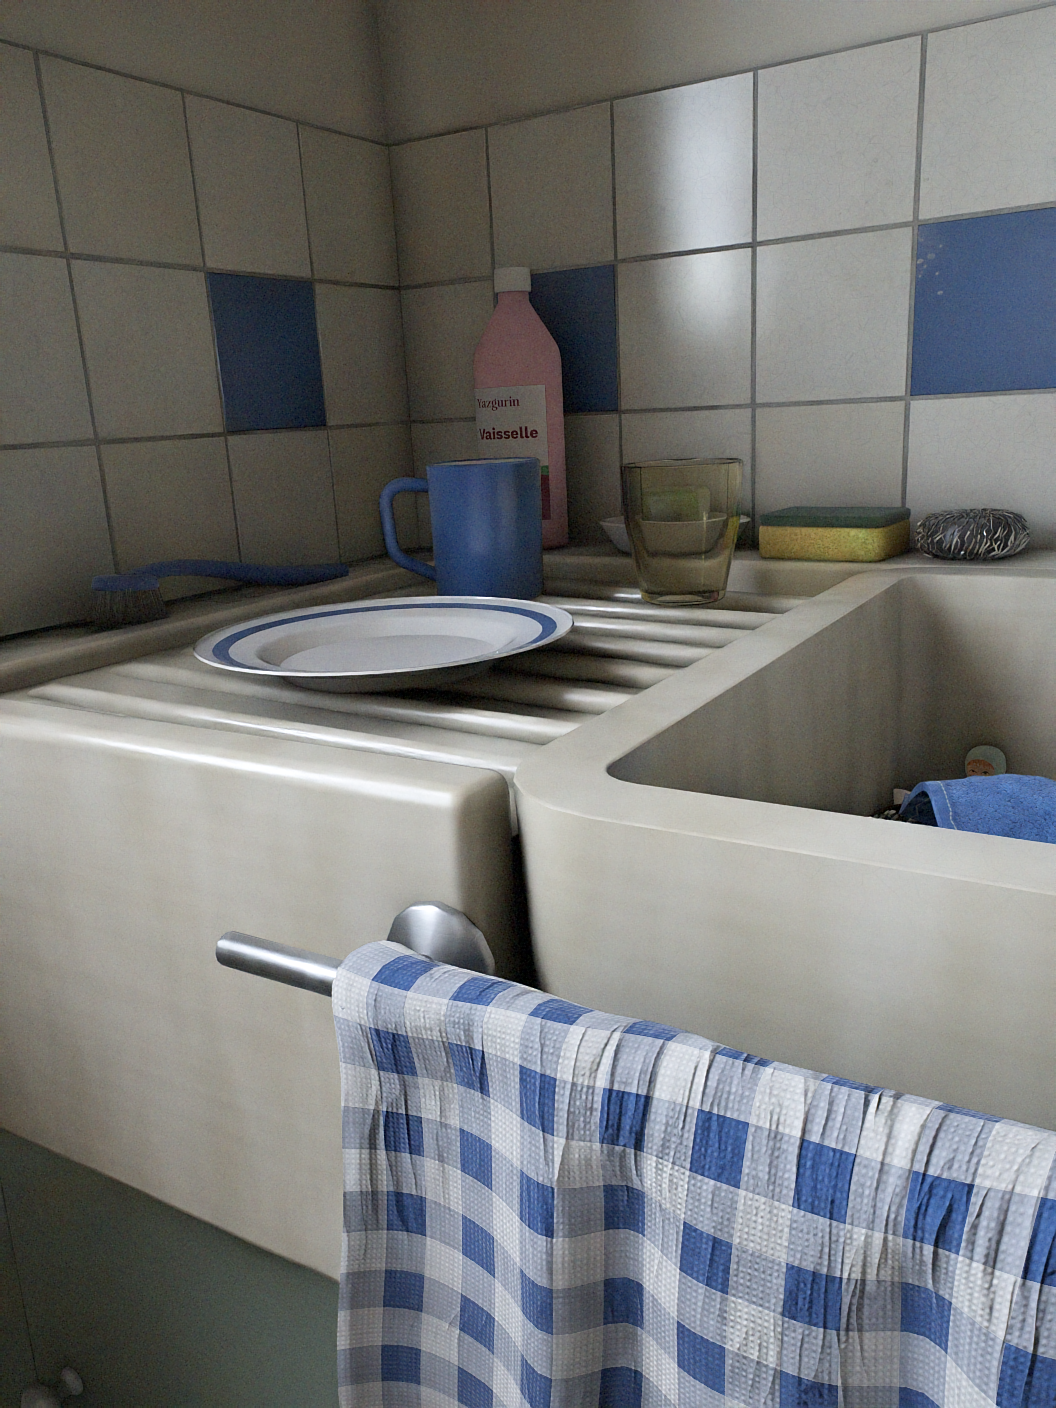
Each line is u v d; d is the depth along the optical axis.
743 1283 0.278
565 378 0.970
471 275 0.992
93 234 0.756
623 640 0.640
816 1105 0.267
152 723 0.466
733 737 0.485
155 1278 0.593
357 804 0.386
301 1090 0.441
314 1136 0.444
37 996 0.524
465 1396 0.362
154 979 0.473
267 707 0.559
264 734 0.504
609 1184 0.302
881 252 0.815
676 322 0.906
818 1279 0.267
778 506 0.900
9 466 0.719
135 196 0.781
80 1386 0.662
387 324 1.022
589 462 0.978
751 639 0.564
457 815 0.365
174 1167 0.501
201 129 0.825
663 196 0.887
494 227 0.969
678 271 0.895
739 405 0.898
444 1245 0.350
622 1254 0.308
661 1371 0.307
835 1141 0.262
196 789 0.429
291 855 0.410
